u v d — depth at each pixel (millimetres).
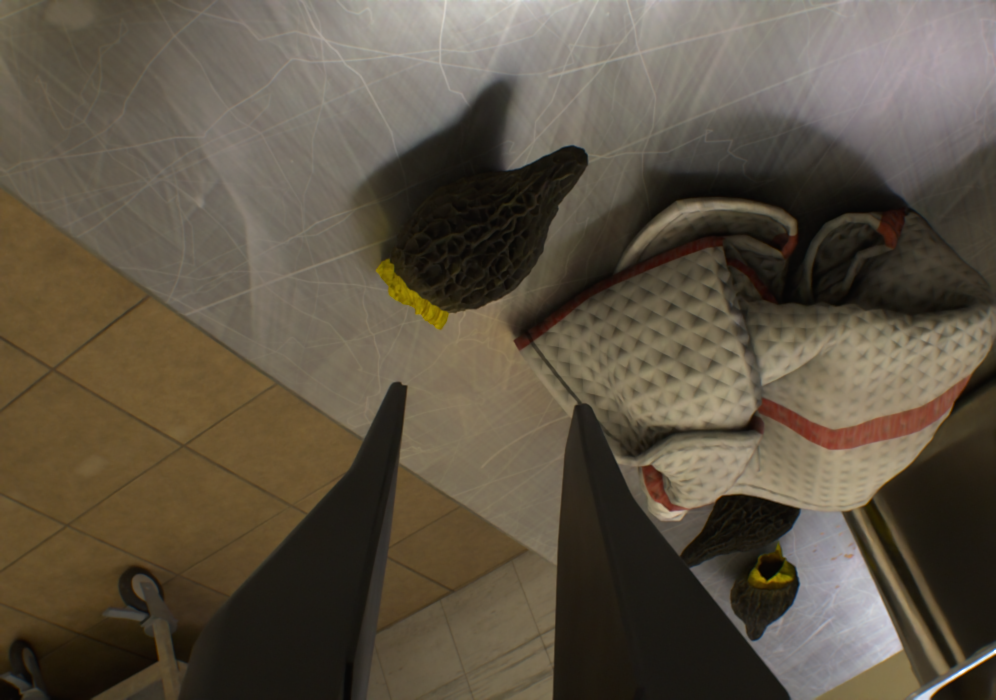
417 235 271
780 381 321
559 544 196
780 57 286
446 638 2404
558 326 333
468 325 329
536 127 278
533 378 361
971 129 336
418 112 262
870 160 331
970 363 322
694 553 458
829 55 291
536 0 247
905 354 307
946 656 422
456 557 2331
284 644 134
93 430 1646
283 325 303
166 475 1793
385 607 2407
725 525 456
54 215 247
